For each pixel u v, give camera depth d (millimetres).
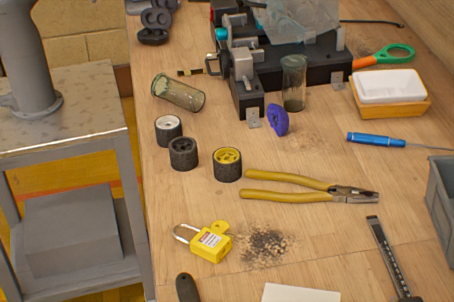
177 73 1209
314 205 904
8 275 1548
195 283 786
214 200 924
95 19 2520
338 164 974
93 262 1674
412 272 795
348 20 1342
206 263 827
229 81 1142
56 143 1351
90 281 1660
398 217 875
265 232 865
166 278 810
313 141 1024
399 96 1029
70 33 2538
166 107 1126
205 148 1024
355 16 1373
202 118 1092
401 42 1270
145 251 1621
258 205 910
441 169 864
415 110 1045
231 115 1095
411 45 1259
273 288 693
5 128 1401
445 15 1157
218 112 1104
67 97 1490
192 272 816
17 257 1725
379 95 1081
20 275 1672
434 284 778
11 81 1385
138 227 1563
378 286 781
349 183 937
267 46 1174
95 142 1379
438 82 1145
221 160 947
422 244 832
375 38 1289
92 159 2413
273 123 1048
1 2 1248
